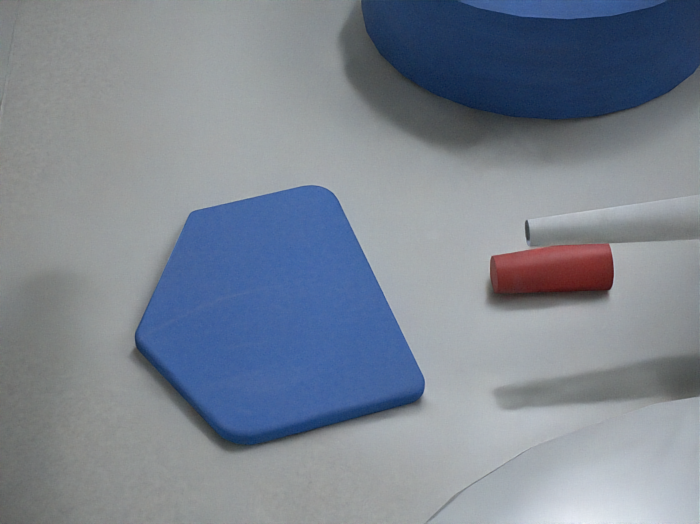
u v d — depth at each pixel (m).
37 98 0.448
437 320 0.385
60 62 0.461
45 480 0.350
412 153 0.430
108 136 0.436
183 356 0.370
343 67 0.458
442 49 0.433
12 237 0.407
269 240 0.399
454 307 0.388
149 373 0.373
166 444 0.357
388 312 0.380
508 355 0.376
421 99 0.447
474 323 0.384
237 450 0.356
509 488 0.329
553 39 0.418
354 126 0.439
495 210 0.413
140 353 0.378
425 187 0.420
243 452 0.356
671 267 0.398
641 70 0.432
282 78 0.455
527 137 0.435
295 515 0.343
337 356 0.370
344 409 0.359
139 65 0.460
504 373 0.372
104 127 0.439
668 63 0.437
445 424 0.361
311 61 0.460
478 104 0.440
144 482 0.349
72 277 0.396
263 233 0.400
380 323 0.377
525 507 0.325
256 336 0.375
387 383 0.364
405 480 0.349
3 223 0.411
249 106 0.446
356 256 0.394
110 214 0.413
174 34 0.471
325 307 0.381
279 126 0.439
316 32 0.471
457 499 0.329
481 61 0.429
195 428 0.361
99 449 0.356
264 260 0.393
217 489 0.348
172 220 0.411
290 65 0.459
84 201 0.417
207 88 0.452
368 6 0.460
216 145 0.433
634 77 0.433
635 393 0.367
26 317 0.386
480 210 0.413
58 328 0.384
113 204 0.416
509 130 0.435
